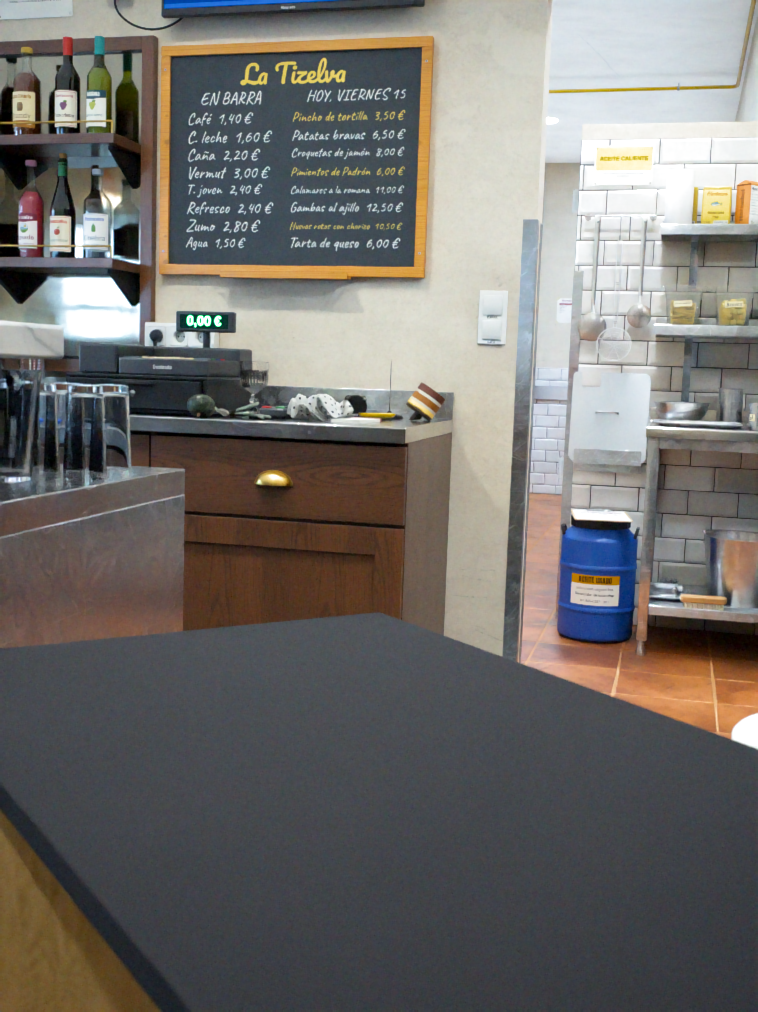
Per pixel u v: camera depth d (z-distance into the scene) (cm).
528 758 67.9
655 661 443.4
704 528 494.3
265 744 68.9
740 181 476.0
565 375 1033.8
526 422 342.5
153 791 60.7
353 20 342.8
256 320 360.3
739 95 754.8
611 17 599.8
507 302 339.7
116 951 46.7
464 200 340.3
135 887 49.6
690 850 55.5
